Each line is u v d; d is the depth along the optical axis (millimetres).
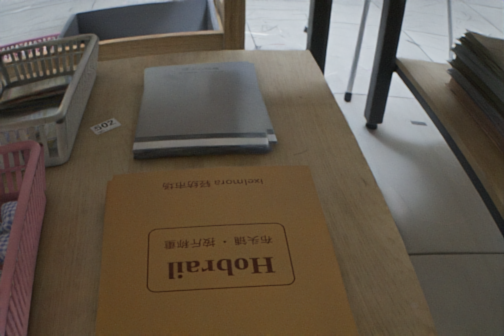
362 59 1382
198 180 635
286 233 581
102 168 707
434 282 875
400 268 602
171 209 603
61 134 655
